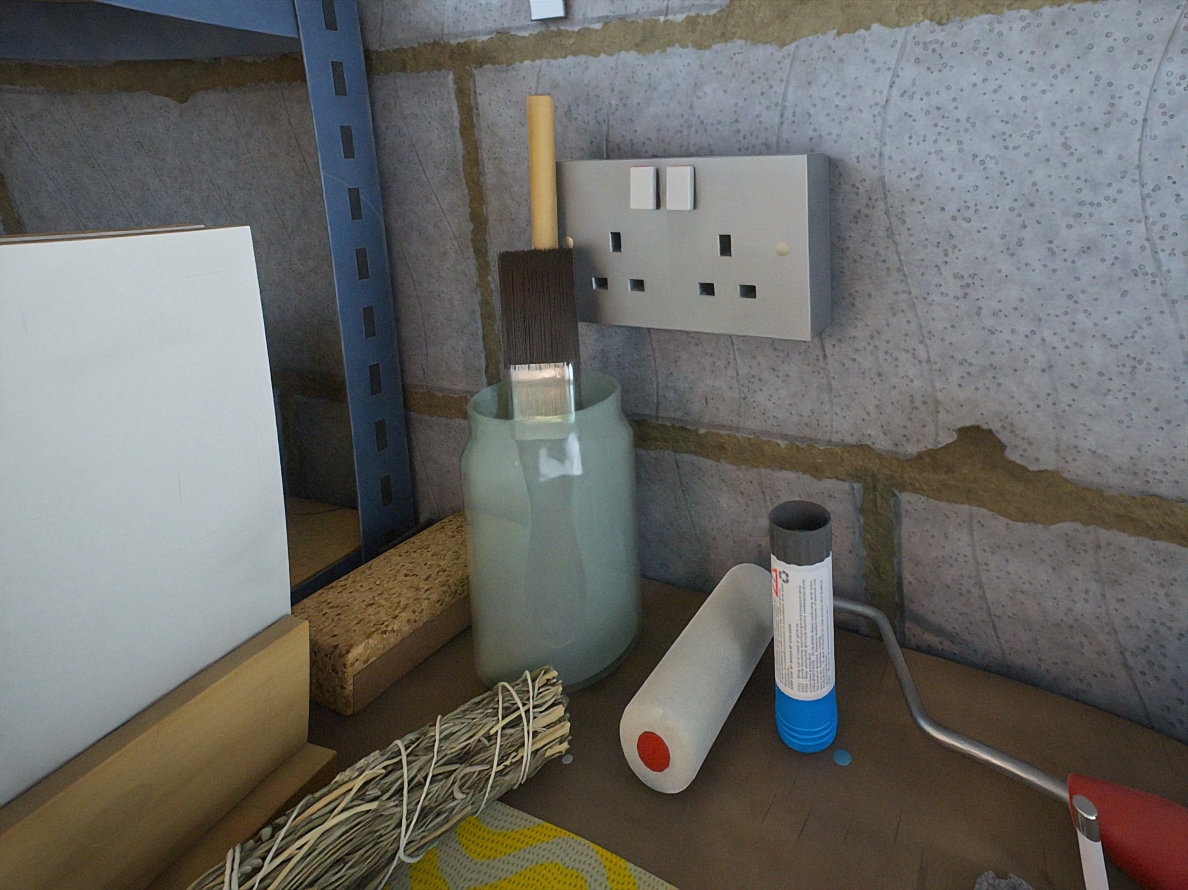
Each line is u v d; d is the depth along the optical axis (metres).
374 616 0.351
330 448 0.533
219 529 0.285
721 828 0.271
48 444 0.247
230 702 0.284
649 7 0.371
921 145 0.324
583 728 0.315
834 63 0.335
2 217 0.631
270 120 0.505
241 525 0.292
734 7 0.352
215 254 0.278
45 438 0.246
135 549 0.266
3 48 0.573
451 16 0.426
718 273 0.337
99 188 0.589
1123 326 0.302
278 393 0.548
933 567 0.353
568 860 0.265
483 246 0.444
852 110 0.335
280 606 0.308
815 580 0.288
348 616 0.353
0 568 0.246
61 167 0.598
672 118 0.375
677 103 0.373
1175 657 0.315
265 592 0.302
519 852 0.270
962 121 0.316
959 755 0.297
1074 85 0.296
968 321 0.328
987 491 0.336
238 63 0.508
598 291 0.368
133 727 0.270
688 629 0.323
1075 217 0.303
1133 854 0.254
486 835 0.276
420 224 0.463
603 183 0.357
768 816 0.275
